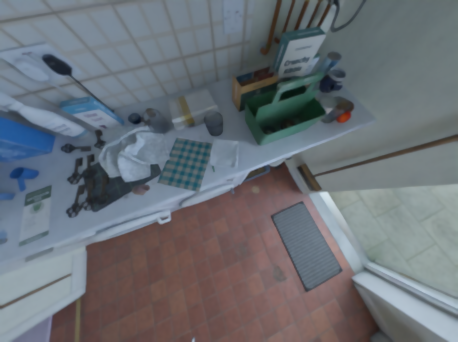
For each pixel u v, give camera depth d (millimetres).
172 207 872
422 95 425
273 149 501
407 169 521
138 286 1047
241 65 608
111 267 1093
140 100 580
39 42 334
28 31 313
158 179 455
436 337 633
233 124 544
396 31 429
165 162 481
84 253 1115
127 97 546
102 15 332
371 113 567
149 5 345
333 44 611
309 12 512
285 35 406
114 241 1163
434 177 461
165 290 1039
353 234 1184
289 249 1138
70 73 391
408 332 762
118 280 1063
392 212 1257
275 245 1154
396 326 825
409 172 518
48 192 439
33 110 377
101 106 449
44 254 493
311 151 997
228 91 615
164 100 593
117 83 485
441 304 696
